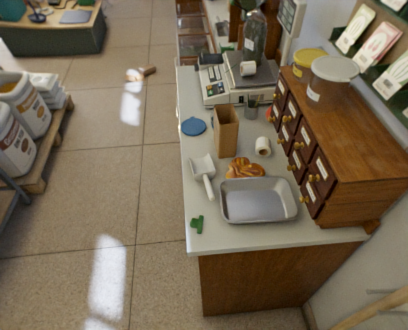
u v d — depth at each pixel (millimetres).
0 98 2027
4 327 1599
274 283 1227
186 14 2803
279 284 1245
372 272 955
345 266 1121
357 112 854
